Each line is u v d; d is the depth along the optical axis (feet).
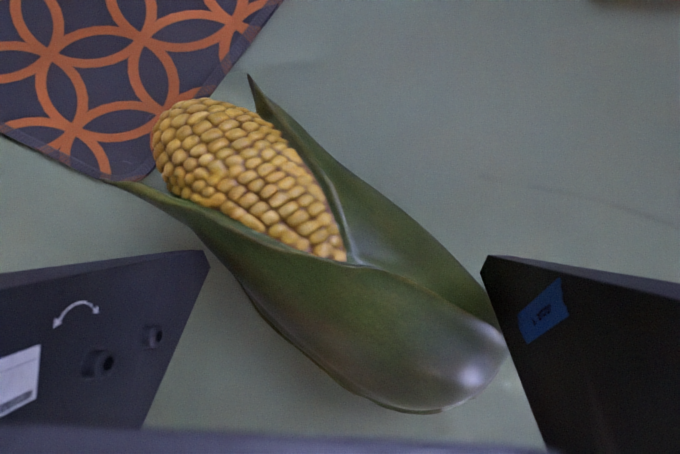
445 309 0.318
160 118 0.354
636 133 0.511
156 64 0.478
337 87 0.495
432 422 0.522
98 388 0.223
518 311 0.299
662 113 0.510
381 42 0.494
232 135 0.327
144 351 0.273
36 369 0.177
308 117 0.496
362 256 0.309
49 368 0.186
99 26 0.474
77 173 0.490
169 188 0.352
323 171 0.325
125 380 0.250
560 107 0.506
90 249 0.496
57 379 0.191
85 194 0.492
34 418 0.178
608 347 0.196
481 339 0.333
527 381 0.282
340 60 0.494
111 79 0.477
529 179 0.509
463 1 0.495
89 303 0.212
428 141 0.502
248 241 0.310
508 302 0.318
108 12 0.473
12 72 0.473
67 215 0.493
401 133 0.501
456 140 0.504
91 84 0.477
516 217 0.511
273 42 0.490
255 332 0.508
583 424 0.216
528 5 0.498
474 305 0.344
